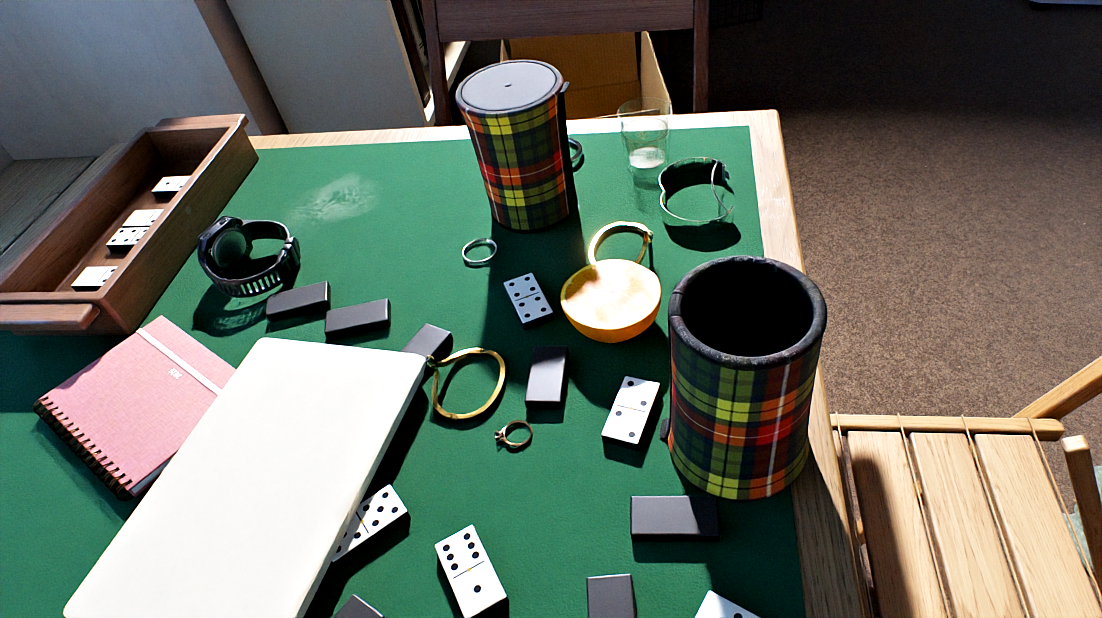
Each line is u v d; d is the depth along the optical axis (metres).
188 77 1.218
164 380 0.526
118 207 0.698
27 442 0.514
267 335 0.561
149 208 0.704
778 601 0.371
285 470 0.444
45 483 0.485
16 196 1.295
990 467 0.671
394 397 0.473
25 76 1.254
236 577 0.397
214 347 0.559
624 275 0.513
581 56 1.637
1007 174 1.673
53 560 0.442
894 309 1.427
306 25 1.173
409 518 0.431
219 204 0.688
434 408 0.489
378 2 1.131
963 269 1.480
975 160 1.724
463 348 0.525
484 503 0.432
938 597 0.595
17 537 0.458
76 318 0.540
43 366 0.568
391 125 1.298
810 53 2.186
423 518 0.430
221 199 0.691
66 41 1.193
